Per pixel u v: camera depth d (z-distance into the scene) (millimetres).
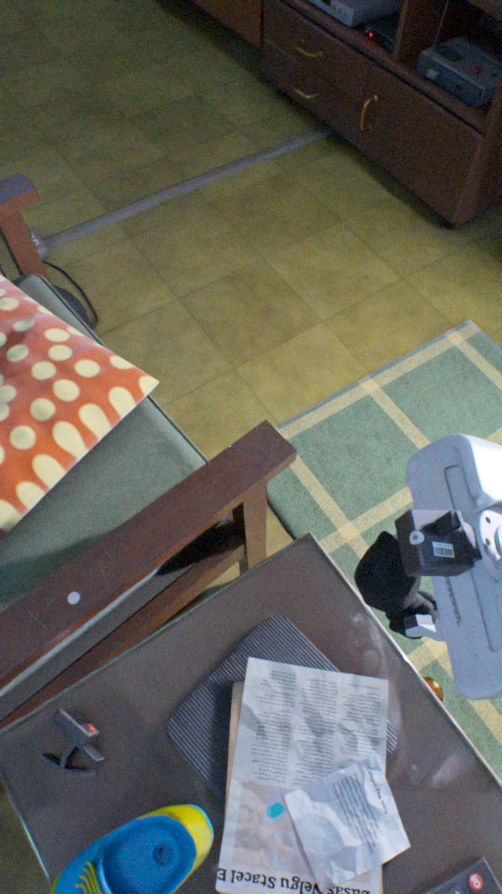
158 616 902
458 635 422
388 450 1398
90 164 1933
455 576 432
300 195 1854
